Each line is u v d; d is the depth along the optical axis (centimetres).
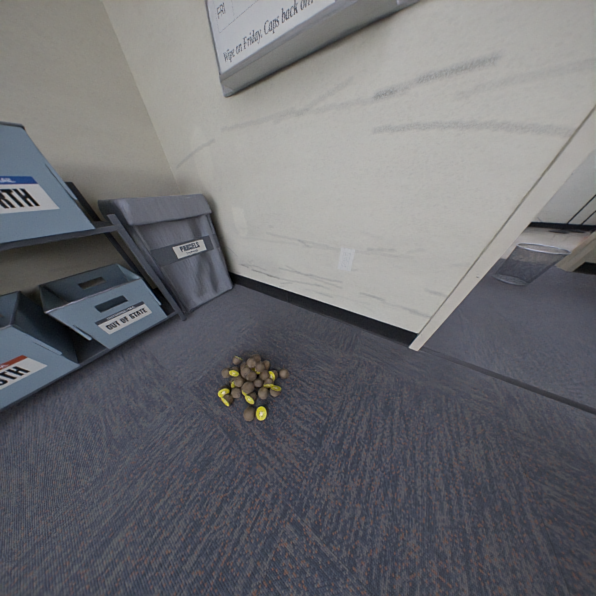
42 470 47.1
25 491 43.5
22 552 35.5
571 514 37.3
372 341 85.2
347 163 53.1
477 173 39.4
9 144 40.0
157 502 41.8
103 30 67.8
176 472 46.6
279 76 49.4
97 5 64.6
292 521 38.9
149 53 67.5
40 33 57.4
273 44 40.7
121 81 76.7
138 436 54.0
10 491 43.5
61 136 68.6
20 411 61.1
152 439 53.3
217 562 34.5
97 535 37.5
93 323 65.9
